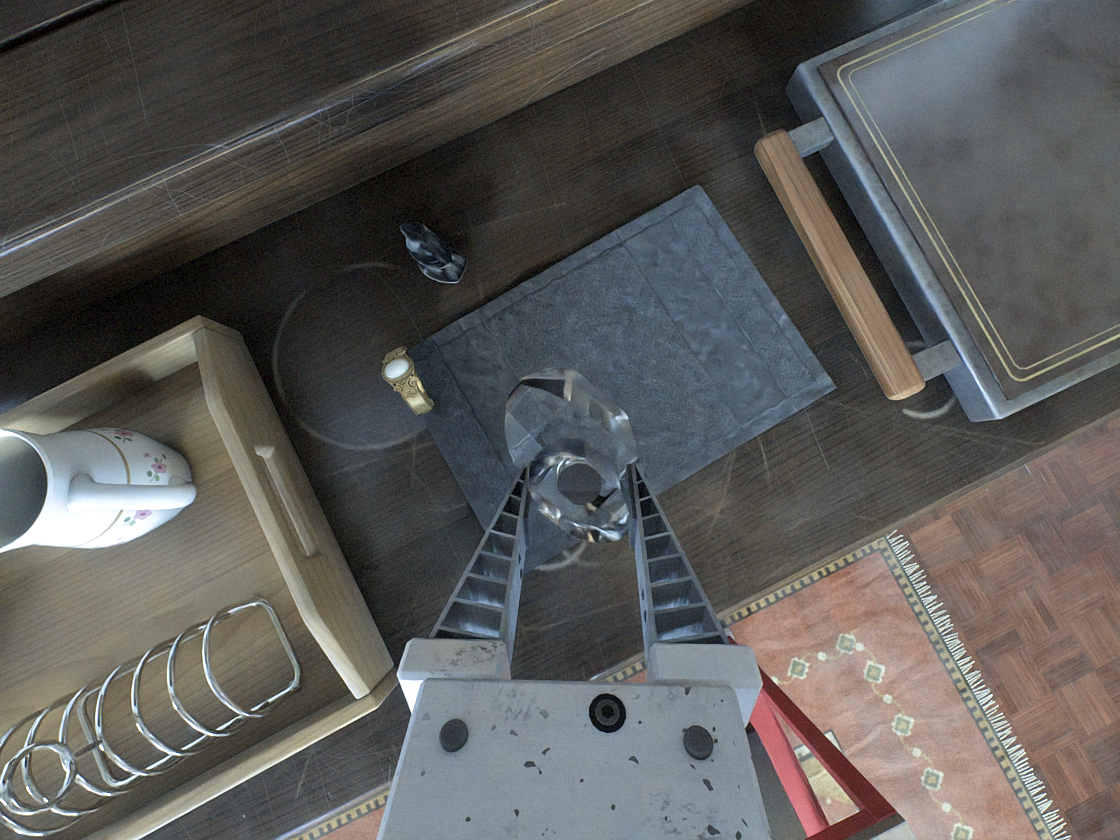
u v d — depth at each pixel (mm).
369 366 390
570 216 402
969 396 355
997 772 1132
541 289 391
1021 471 1215
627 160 407
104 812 347
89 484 278
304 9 260
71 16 264
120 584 365
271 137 258
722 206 401
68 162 252
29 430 360
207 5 261
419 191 407
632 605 366
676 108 412
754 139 408
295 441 384
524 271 398
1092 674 1158
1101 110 361
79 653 360
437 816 94
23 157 252
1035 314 344
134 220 266
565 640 364
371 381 389
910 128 361
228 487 372
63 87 257
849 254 353
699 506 374
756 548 369
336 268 400
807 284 393
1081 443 1221
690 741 103
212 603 362
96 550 368
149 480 324
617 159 408
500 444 378
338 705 332
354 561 373
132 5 262
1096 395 379
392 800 97
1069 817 1123
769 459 377
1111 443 1219
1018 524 1200
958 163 358
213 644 359
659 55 418
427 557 373
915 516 373
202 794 314
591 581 369
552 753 103
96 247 271
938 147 359
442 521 375
